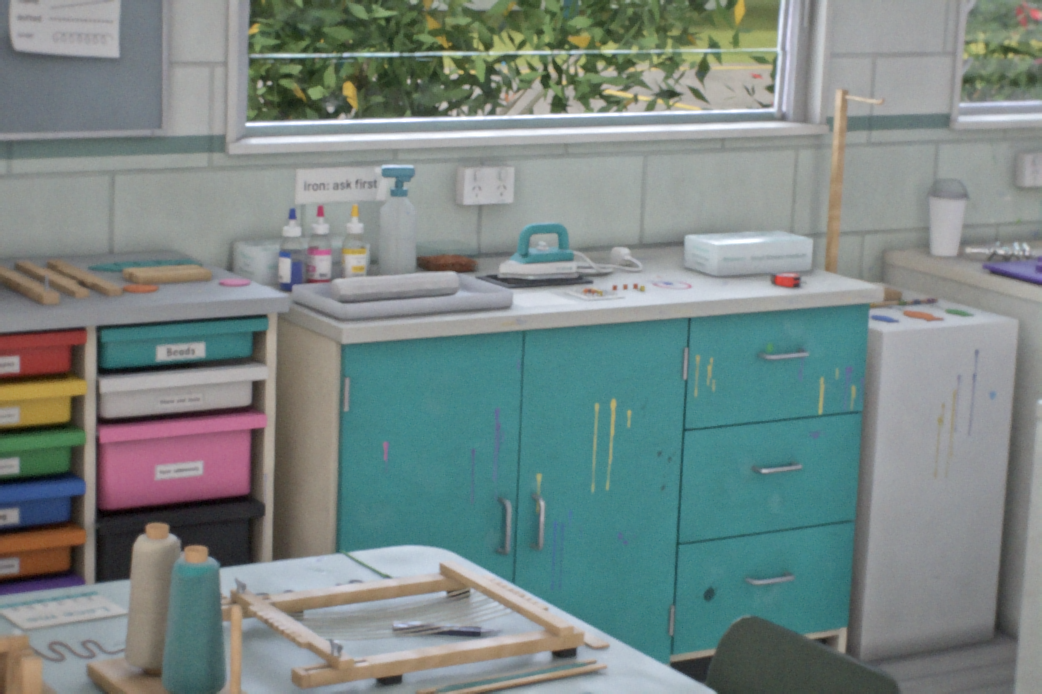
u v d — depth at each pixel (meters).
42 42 4.543
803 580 5.028
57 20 4.561
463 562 3.402
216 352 4.356
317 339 4.451
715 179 5.404
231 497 4.523
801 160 5.514
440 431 4.519
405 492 4.505
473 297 4.542
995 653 5.275
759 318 4.844
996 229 5.847
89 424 4.249
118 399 4.278
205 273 4.464
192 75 4.733
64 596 3.175
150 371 4.545
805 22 5.492
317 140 4.886
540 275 4.835
